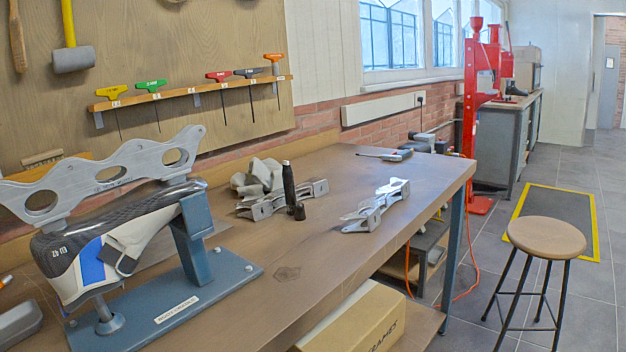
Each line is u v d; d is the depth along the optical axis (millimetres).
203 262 520
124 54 725
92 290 360
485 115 2730
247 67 1047
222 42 951
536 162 3818
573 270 1754
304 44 1277
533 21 4256
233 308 488
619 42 5160
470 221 2517
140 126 802
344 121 1545
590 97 4160
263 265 603
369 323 1085
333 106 1499
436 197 853
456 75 2797
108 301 479
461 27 2831
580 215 2392
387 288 1263
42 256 316
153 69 798
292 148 1305
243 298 512
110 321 409
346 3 1437
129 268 408
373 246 645
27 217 306
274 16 1088
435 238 1709
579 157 3913
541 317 1447
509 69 2613
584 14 3737
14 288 505
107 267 381
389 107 1830
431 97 2402
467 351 1331
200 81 922
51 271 325
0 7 453
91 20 635
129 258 405
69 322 419
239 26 986
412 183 964
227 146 1086
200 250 512
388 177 1028
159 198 426
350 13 1474
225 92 1000
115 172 767
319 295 512
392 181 893
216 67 955
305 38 1276
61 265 332
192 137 484
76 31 613
